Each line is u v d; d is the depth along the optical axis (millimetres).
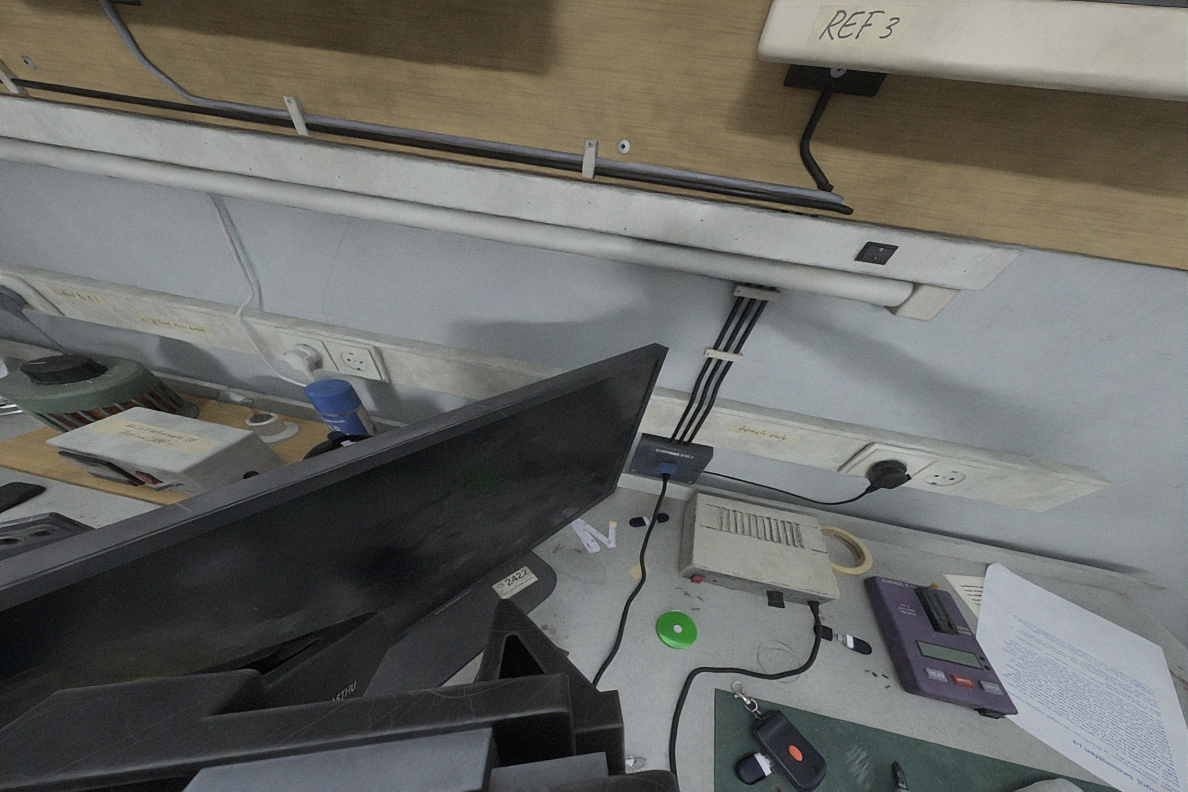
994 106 227
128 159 336
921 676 403
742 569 458
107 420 478
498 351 492
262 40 275
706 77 242
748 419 457
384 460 165
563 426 269
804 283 295
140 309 535
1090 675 457
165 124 293
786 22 143
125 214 443
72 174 415
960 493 482
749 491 624
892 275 270
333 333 492
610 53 243
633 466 573
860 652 441
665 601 471
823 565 478
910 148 249
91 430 461
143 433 467
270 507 140
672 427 497
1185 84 128
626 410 335
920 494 541
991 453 441
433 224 320
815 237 261
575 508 432
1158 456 410
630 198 266
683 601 474
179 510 124
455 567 303
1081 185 246
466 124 289
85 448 436
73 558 107
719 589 495
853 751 363
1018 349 352
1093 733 403
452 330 480
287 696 71
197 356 650
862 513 606
